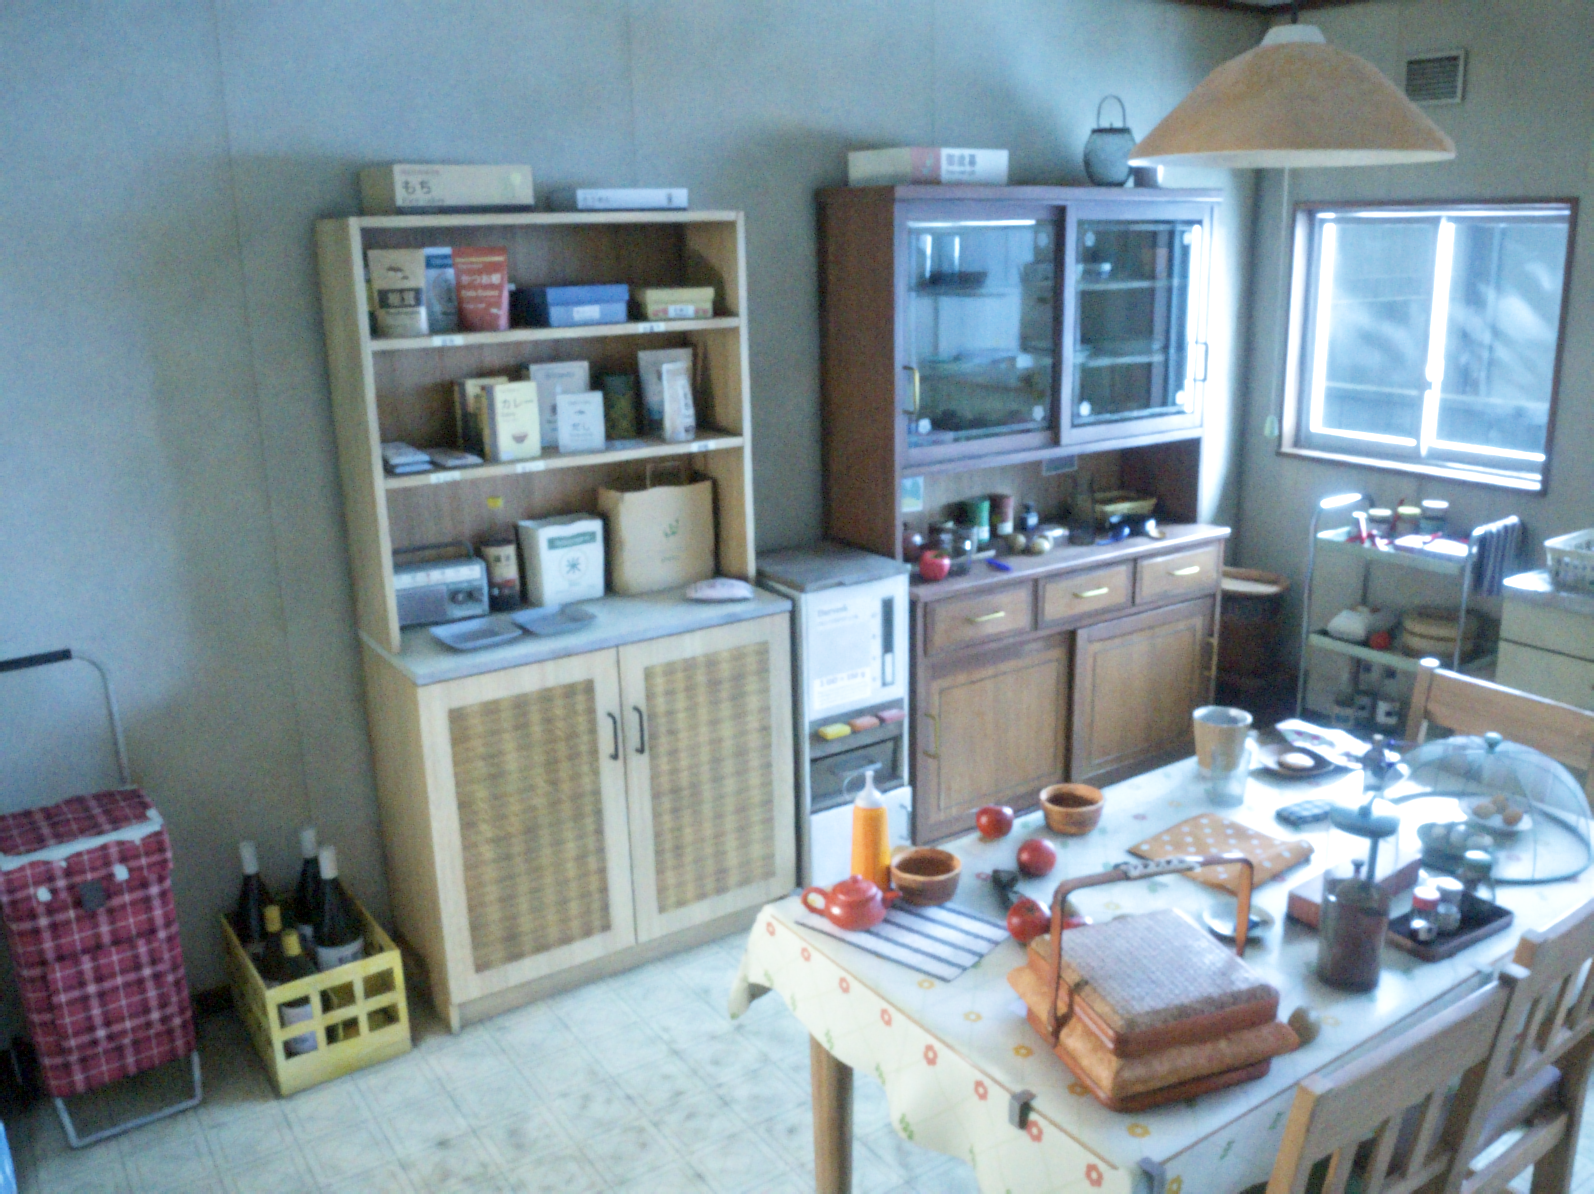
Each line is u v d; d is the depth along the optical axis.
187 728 2.799
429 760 2.681
